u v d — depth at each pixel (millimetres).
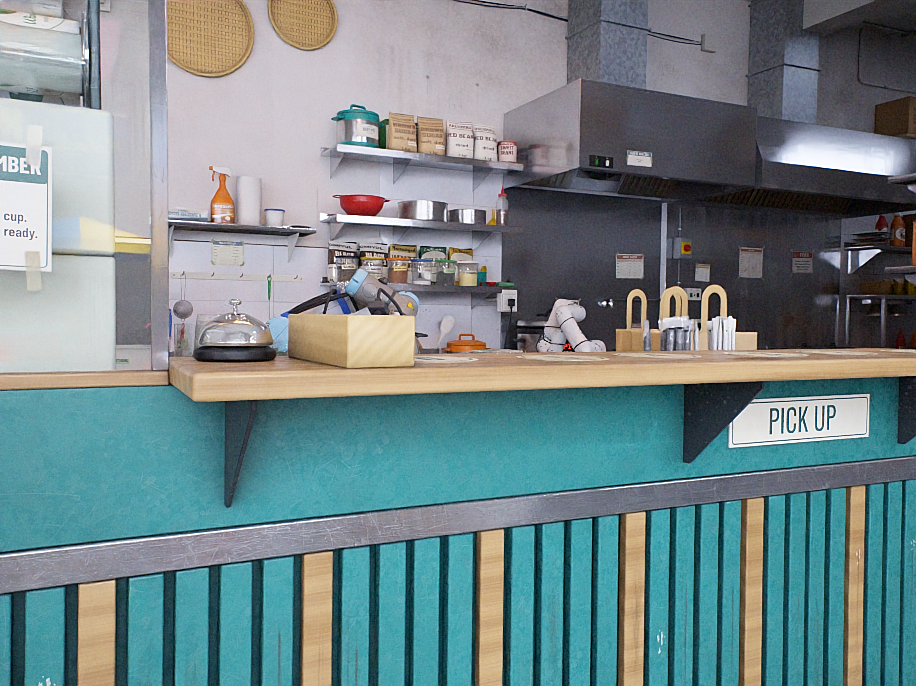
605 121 3812
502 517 991
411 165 4163
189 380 674
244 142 3804
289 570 876
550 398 1021
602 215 4729
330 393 711
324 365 771
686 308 1719
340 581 912
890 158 4800
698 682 1152
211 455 835
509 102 4439
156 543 811
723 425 1053
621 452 1075
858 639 1299
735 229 5212
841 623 1280
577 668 1054
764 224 5324
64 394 772
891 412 1318
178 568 821
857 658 1299
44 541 770
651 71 4870
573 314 3607
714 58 5088
